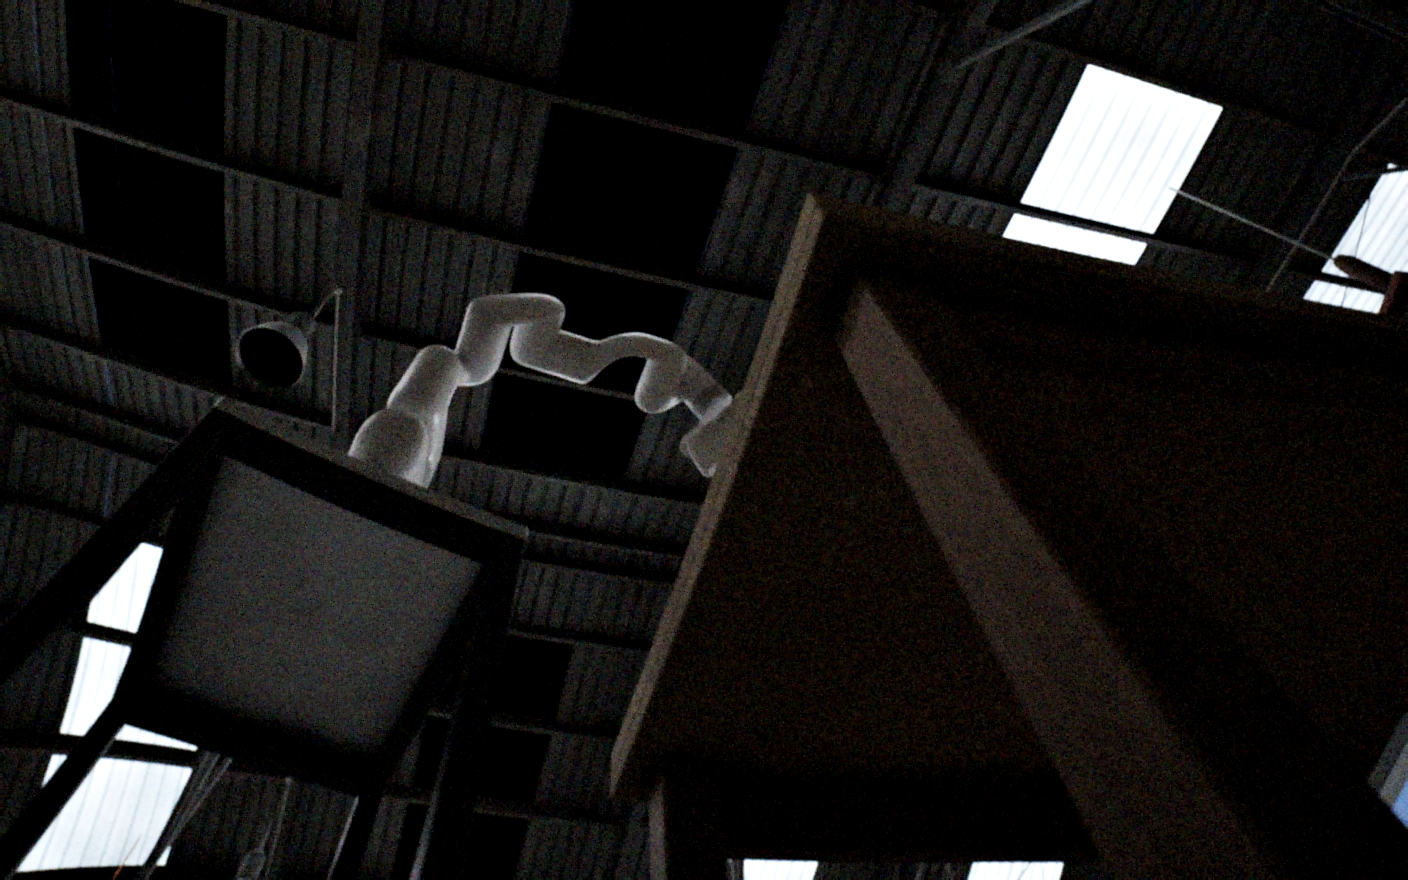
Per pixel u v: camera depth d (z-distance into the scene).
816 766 0.692
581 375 1.203
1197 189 5.539
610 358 1.205
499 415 6.095
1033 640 0.255
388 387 5.967
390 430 0.828
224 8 4.500
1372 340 0.662
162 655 0.574
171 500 0.437
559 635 6.700
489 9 4.768
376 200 5.224
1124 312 0.613
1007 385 0.418
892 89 5.066
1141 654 0.212
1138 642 0.217
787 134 5.161
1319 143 5.456
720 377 6.013
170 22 4.666
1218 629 0.229
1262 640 0.736
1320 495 0.697
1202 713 0.189
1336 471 0.693
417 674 0.600
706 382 1.254
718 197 5.334
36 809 0.482
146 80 4.818
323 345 5.753
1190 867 0.167
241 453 0.516
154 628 0.540
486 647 0.457
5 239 5.294
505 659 6.664
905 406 0.425
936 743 0.704
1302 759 0.180
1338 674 0.768
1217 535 0.687
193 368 5.881
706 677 0.647
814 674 0.660
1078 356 0.523
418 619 0.588
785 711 0.668
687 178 5.265
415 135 5.068
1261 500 0.685
